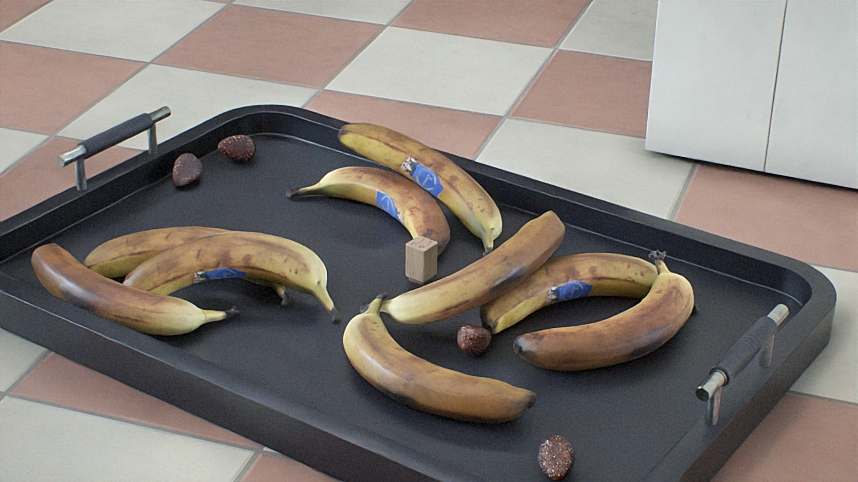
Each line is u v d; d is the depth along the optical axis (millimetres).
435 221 1280
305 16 1809
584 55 1715
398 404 1093
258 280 1225
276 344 1160
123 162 1377
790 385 1139
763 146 1433
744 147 1441
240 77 1645
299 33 1761
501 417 1058
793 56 1384
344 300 1218
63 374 1144
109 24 1777
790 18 1370
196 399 1090
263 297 1220
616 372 1134
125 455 1058
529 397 1064
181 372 1088
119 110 1565
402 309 1158
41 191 1404
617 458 1041
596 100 1606
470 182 1321
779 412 1115
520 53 1718
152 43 1727
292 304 1211
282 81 1637
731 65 1411
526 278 1192
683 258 1280
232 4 1841
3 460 1051
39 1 1840
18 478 1033
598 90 1629
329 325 1185
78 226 1319
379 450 1007
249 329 1178
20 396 1118
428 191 1328
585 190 1423
